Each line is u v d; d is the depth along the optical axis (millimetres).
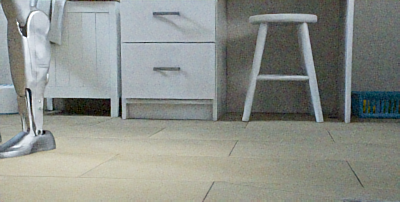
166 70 2268
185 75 2287
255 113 2628
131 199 1000
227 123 2208
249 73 2675
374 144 1664
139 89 2322
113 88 2446
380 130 1997
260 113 2628
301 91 2645
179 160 1386
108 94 2456
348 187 1100
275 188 1085
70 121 2283
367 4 2570
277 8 2631
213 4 2247
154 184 1119
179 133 1901
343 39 2356
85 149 1564
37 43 1495
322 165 1326
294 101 2653
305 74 2503
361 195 1037
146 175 1206
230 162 1359
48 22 1524
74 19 2454
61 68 2481
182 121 2281
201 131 1955
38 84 1507
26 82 1478
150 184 1119
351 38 2196
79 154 1481
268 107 2674
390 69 2577
